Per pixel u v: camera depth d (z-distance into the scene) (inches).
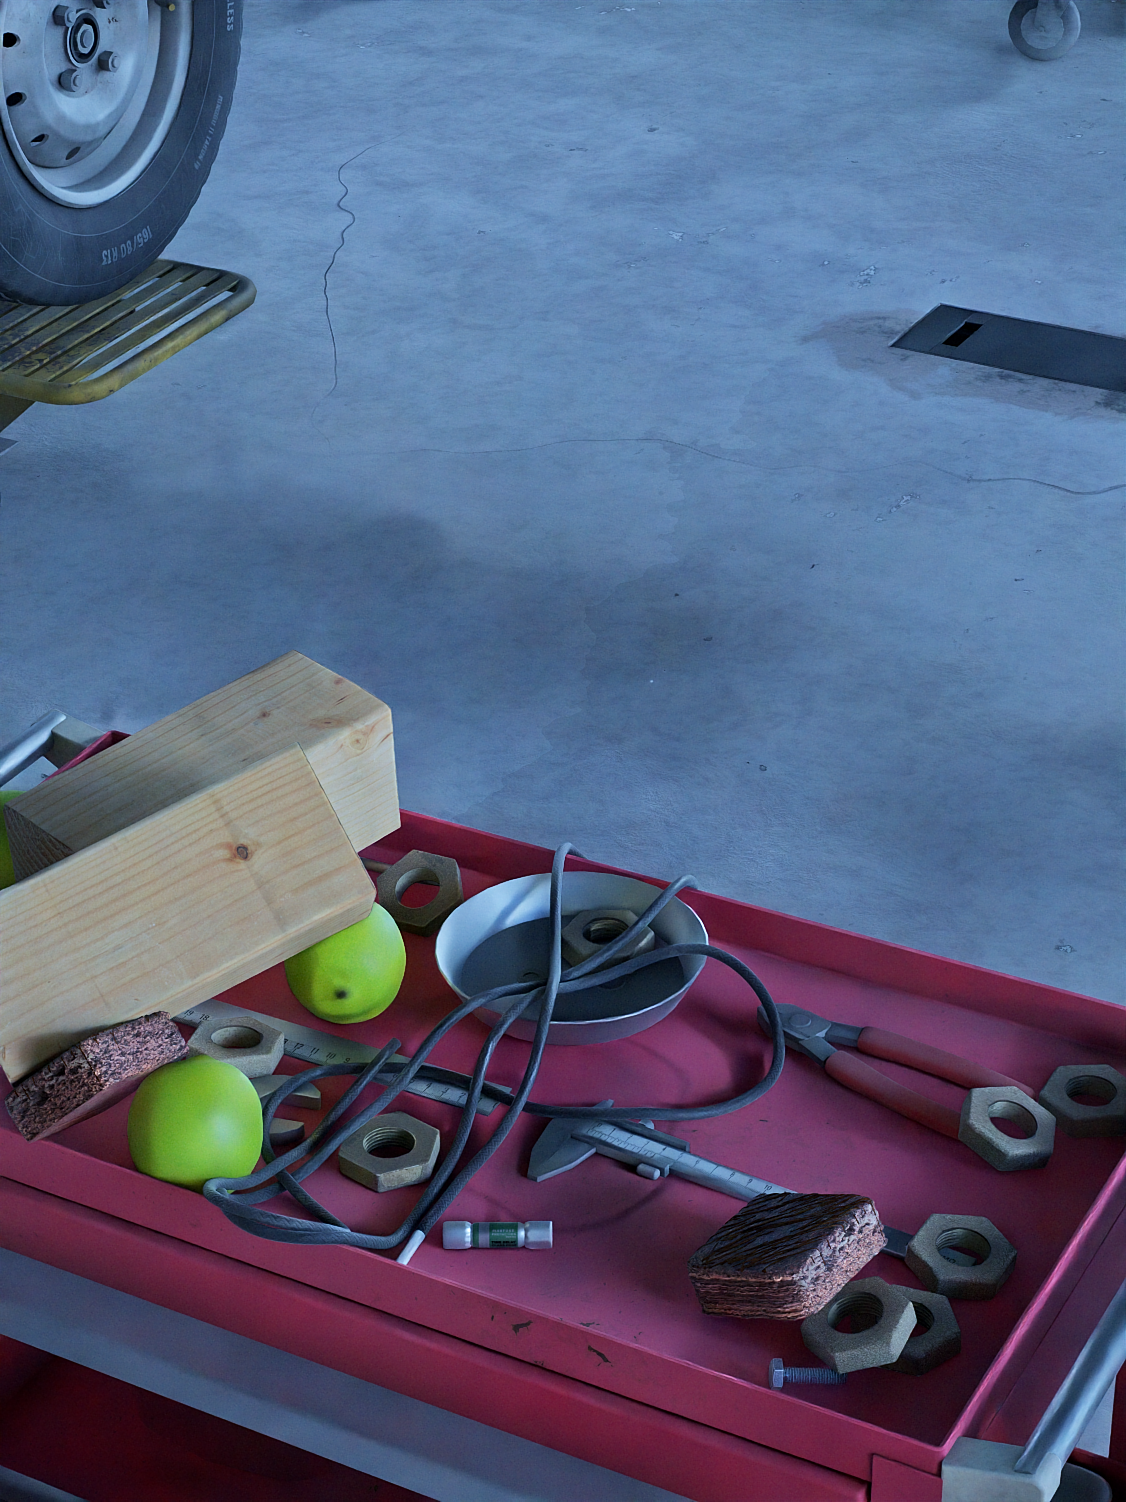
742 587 147.95
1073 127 202.86
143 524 155.11
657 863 127.20
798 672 140.72
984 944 121.66
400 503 156.54
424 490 157.78
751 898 124.82
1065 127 202.88
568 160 199.23
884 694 138.83
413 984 68.07
